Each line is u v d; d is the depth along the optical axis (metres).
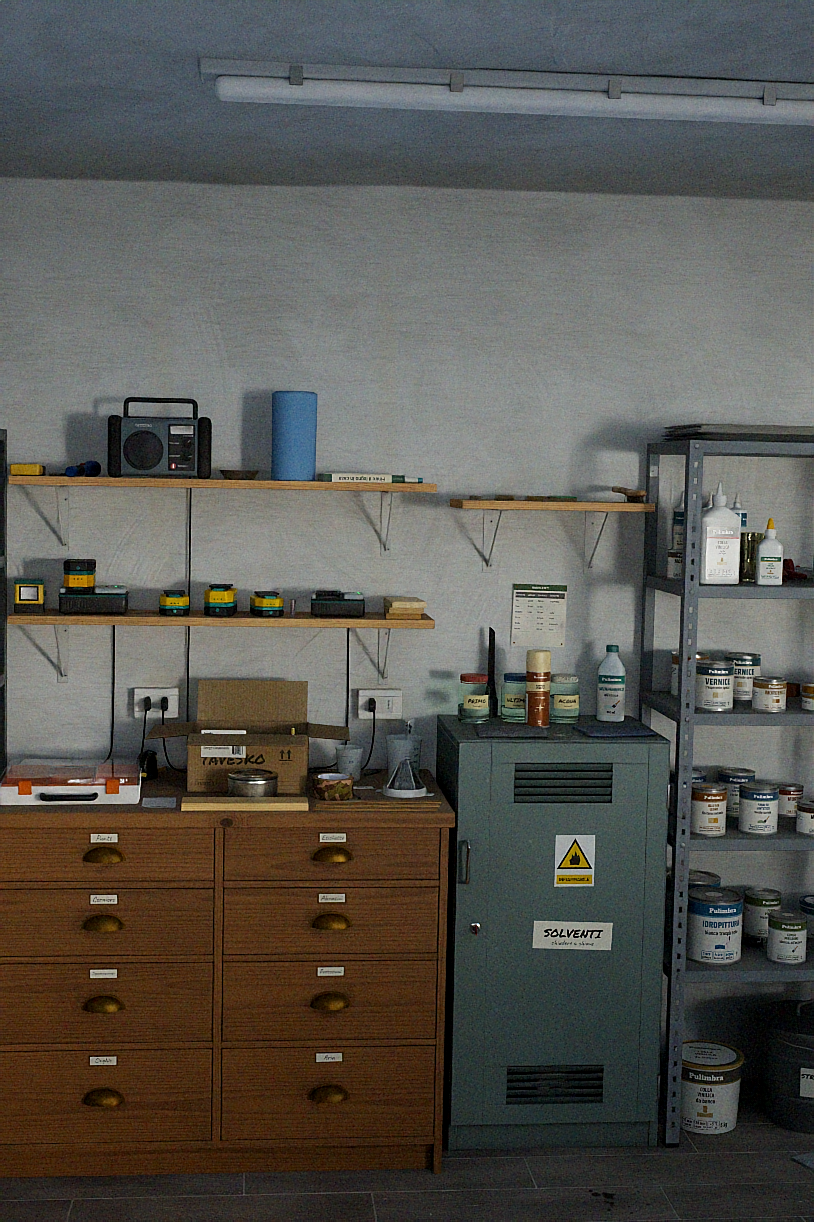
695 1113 4.097
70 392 4.135
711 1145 4.028
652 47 2.785
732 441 3.873
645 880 3.932
